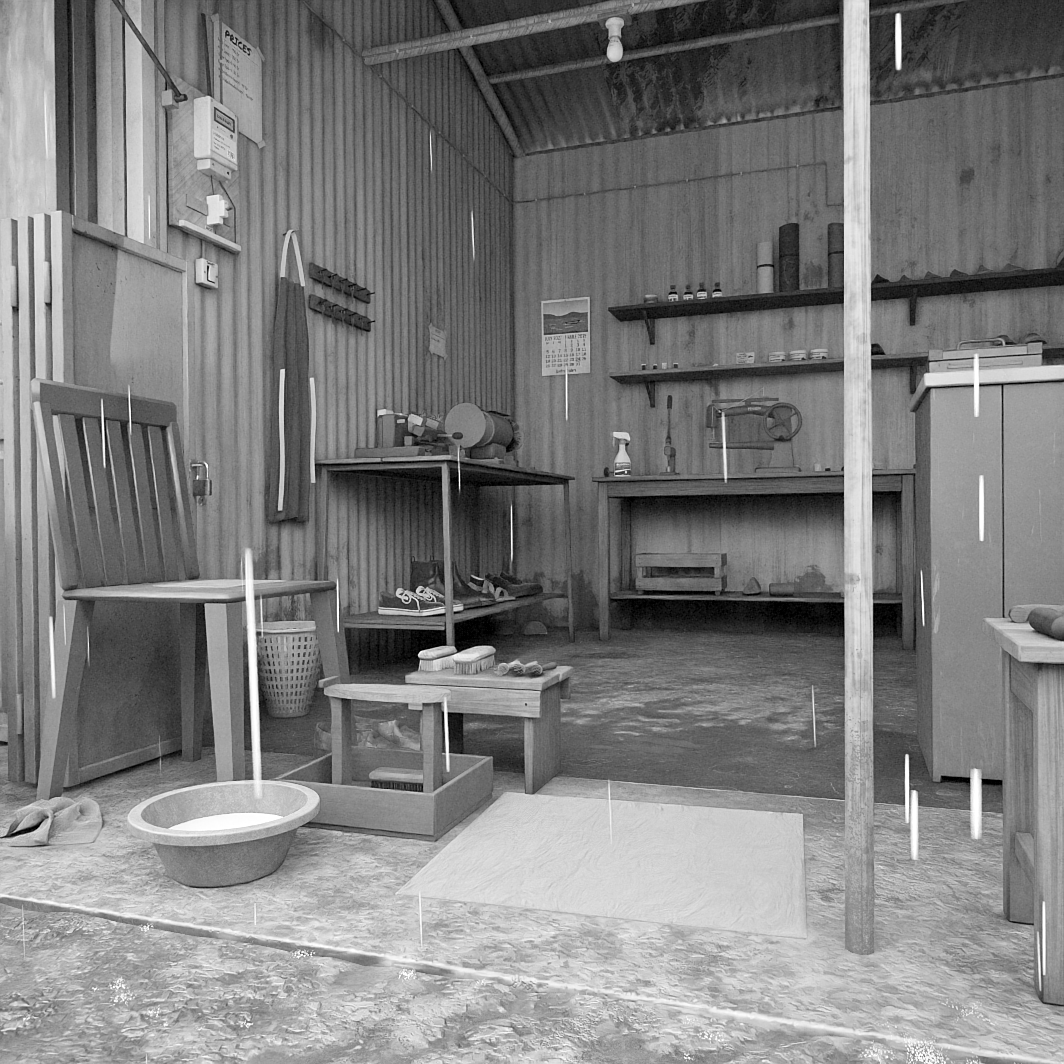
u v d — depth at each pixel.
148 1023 1.075
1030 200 4.424
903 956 1.195
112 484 2.106
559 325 5.187
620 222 5.070
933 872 1.482
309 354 3.278
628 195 5.063
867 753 1.198
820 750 2.290
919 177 4.579
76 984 1.166
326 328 3.397
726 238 4.895
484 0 4.354
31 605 1.991
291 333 3.095
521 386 5.274
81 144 2.375
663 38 4.472
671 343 4.994
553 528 5.219
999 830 1.682
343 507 3.495
